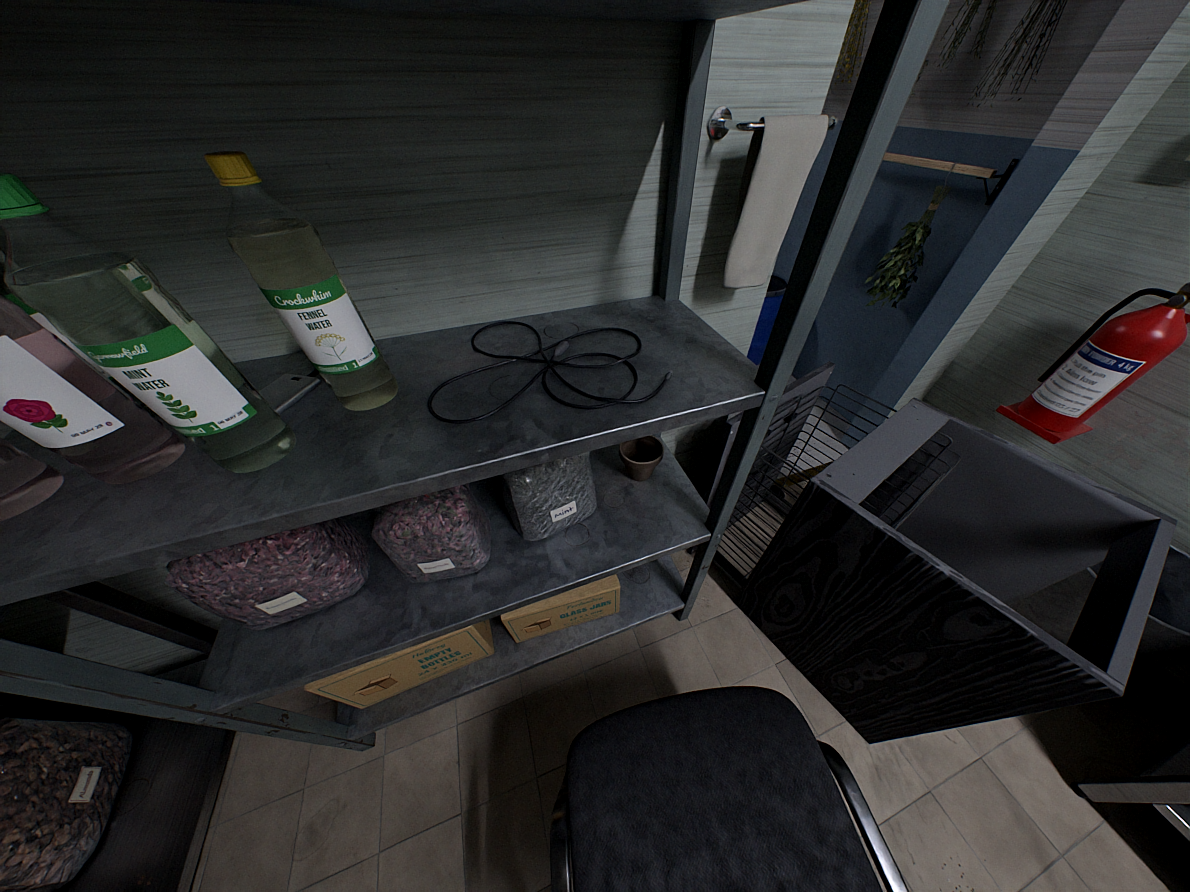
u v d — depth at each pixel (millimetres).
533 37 485
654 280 786
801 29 579
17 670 417
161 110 422
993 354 1372
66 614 842
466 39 466
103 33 378
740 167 690
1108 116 915
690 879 564
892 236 1593
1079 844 908
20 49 369
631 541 837
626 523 871
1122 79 877
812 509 840
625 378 572
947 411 1565
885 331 1725
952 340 1389
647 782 644
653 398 536
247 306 573
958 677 723
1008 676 643
